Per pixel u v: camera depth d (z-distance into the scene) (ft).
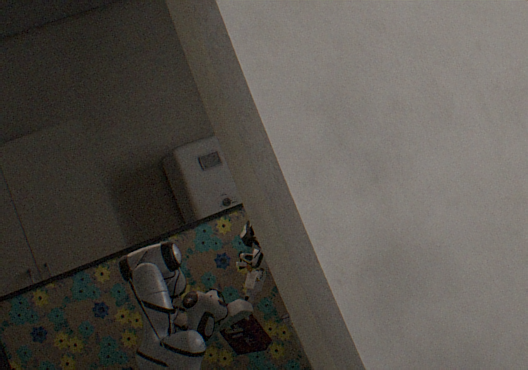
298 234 3.935
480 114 4.333
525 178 4.354
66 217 14.532
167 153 16.624
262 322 14.375
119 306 13.504
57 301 13.120
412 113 4.187
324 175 3.941
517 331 4.149
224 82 4.118
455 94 4.302
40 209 14.369
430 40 4.313
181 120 16.885
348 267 3.888
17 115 15.556
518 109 4.426
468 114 4.306
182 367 9.888
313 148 3.949
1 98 15.491
